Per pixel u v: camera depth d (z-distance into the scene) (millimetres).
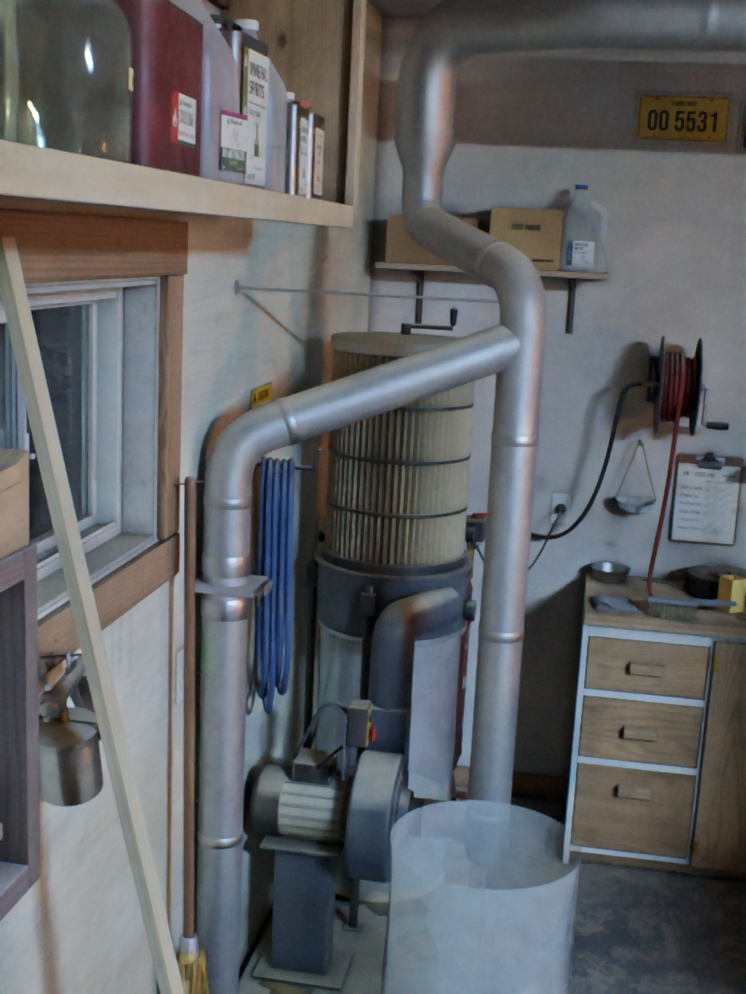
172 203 1484
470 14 2936
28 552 1287
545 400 4509
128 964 2474
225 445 2605
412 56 3047
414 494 3358
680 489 4472
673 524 4498
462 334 4516
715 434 4426
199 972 2655
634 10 2745
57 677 2016
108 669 1756
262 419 2608
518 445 2747
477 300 2749
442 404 3342
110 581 2166
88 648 1719
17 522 1269
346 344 3340
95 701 1734
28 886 1351
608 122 4290
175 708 2648
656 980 3603
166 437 2397
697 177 4273
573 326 4442
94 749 1887
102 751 2242
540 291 2713
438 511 3398
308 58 2552
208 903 2806
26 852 1346
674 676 4088
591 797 4217
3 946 1889
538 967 3645
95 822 2235
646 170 4298
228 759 2736
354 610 3427
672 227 4319
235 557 2647
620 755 4171
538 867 4243
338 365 3400
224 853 2780
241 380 2949
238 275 2852
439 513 3395
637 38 2783
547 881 4150
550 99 4309
